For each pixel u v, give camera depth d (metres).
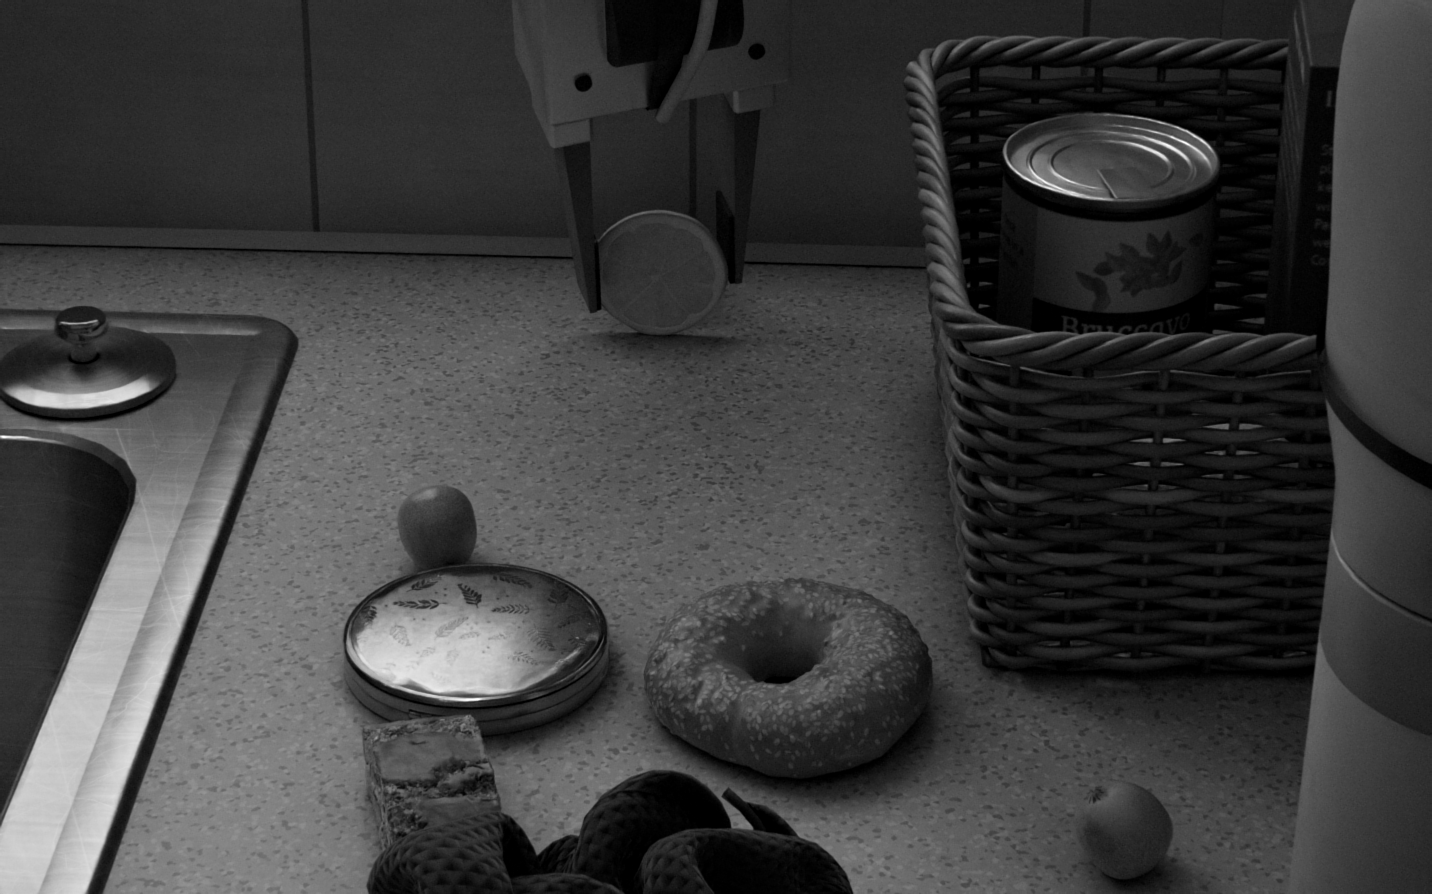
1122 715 1.013
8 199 1.308
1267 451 0.980
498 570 1.065
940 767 0.988
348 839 0.953
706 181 1.288
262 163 1.295
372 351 1.230
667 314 1.238
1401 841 0.766
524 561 1.095
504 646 1.022
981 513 1.005
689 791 0.911
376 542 1.105
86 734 0.996
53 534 1.183
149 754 0.990
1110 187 1.084
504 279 1.285
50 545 1.185
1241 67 1.168
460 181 1.294
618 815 0.894
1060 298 1.093
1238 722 1.009
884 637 1.003
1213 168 1.102
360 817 0.963
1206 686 1.027
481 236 1.305
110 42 1.273
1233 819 0.963
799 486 1.140
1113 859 0.925
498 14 1.259
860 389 1.204
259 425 1.172
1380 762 0.763
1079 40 1.165
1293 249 1.063
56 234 1.312
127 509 1.125
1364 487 0.745
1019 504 0.996
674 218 1.218
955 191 1.182
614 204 1.295
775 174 1.285
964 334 0.966
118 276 1.287
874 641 1.000
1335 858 0.787
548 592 1.052
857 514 1.123
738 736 0.977
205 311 1.260
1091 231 1.078
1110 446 0.979
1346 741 0.772
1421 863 0.765
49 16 1.269
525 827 0.959
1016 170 1.091
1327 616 0.777
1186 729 1.006
